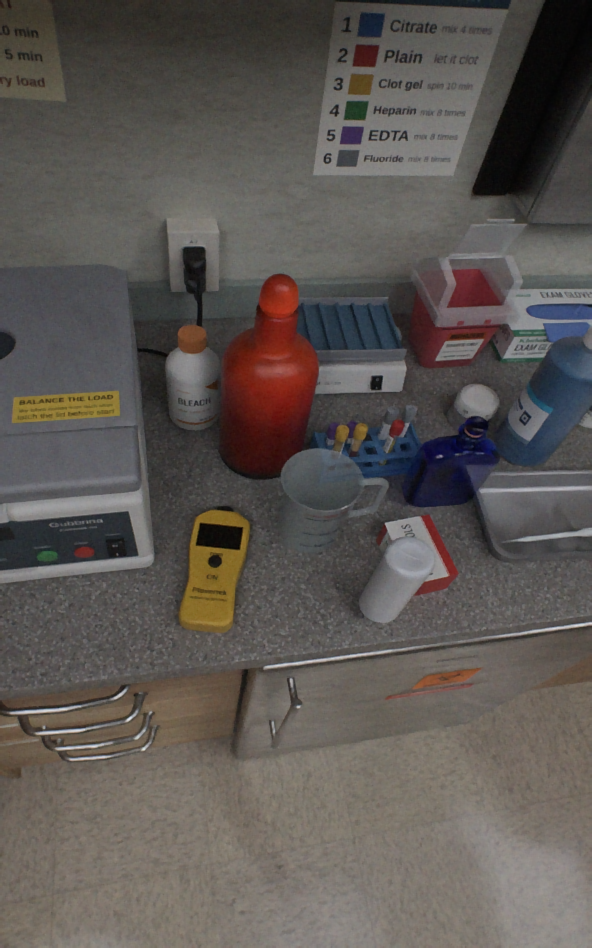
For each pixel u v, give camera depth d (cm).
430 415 96.6
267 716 101.4
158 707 100.7
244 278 100.6
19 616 71.1
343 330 92.0
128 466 59.9
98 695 88.5
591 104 75.0
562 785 149.4
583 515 88.0
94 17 66.9
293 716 81.6
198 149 81.1
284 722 86.3
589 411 94.6
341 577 78.4
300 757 147.1
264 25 70.1
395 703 110.2
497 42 75.6
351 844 137.4
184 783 141.2
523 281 108.6
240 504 83.3
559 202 86.6
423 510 85.8
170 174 83.4
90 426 62.4
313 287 102.2
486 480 87.3
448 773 148.3
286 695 90.0
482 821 142.9
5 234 87.0
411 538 63.6
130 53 70.4
